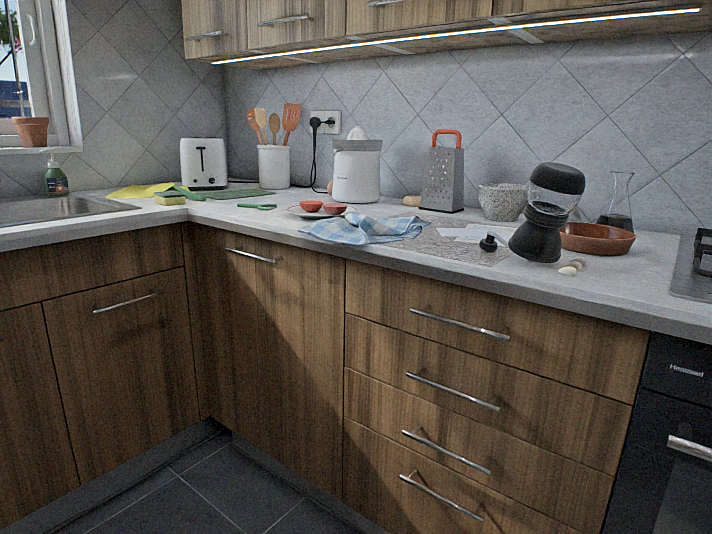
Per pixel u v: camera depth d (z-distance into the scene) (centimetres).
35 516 120.6
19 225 103.6
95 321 118.5
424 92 141.9
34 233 100.5
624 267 79.8
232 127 203.4
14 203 135.1
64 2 145.9
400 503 107.1
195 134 194.3
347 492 118.6
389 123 152.4
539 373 78.4
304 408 122.0
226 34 142.4
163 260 131.3
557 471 80.2
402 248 89.2
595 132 114.8
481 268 77.8
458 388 89.6
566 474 79.2
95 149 162.8
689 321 60.1
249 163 201.5
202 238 134.7
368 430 108.4
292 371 121.7
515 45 122.1
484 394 86.2
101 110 161.8
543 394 78.8
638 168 110.6
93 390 121.5
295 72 173.2
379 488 110.5
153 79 174.8
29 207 138.5
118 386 127.2
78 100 155.0
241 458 157.7
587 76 113.1
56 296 109.5
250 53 145.6
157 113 178.9
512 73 124.3
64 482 119.3
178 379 143.3
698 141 101.8
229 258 128.3
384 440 105.7
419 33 110.4
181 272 136.9
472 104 133.3
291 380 122.8
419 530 105.1
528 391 80.4
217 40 146.9
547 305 71.9
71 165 157.4
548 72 118.5
